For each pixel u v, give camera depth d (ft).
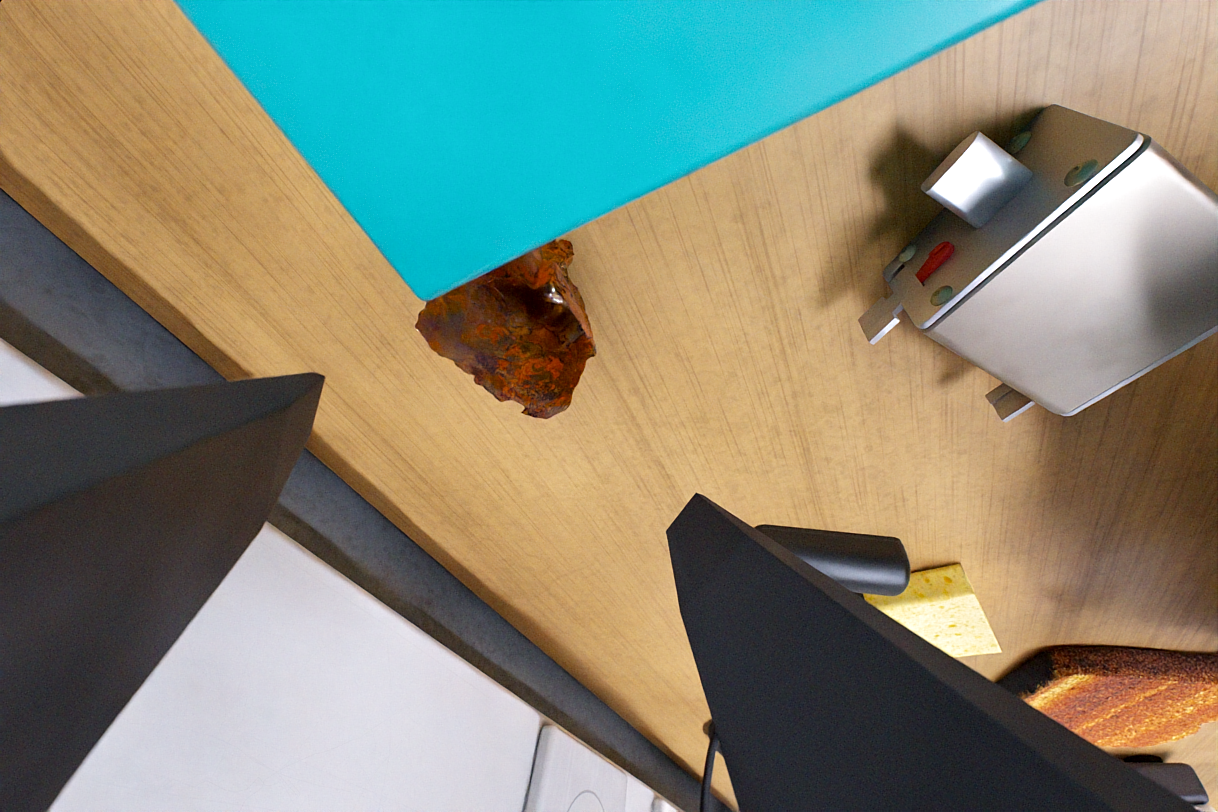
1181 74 0.315
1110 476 0.553
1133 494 0.568
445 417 0.610
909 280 0.386
